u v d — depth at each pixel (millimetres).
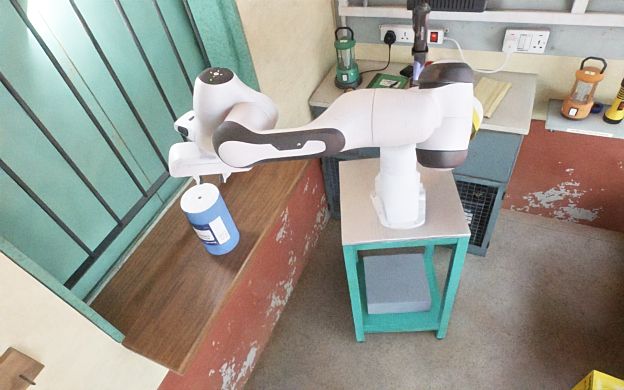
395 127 713
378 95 723
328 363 1835
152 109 1244
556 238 2071
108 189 1161
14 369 790
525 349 1741
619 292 1838
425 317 1752
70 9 951
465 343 1797
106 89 1085
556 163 1898
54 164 999
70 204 1062
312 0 1614
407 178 1242
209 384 1539
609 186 1872
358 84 1763
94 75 1044
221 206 1108
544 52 1545
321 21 1729
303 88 1713
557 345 1731
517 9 1471
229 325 1580
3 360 770
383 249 2194
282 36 1466
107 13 1039
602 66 1514
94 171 1106
